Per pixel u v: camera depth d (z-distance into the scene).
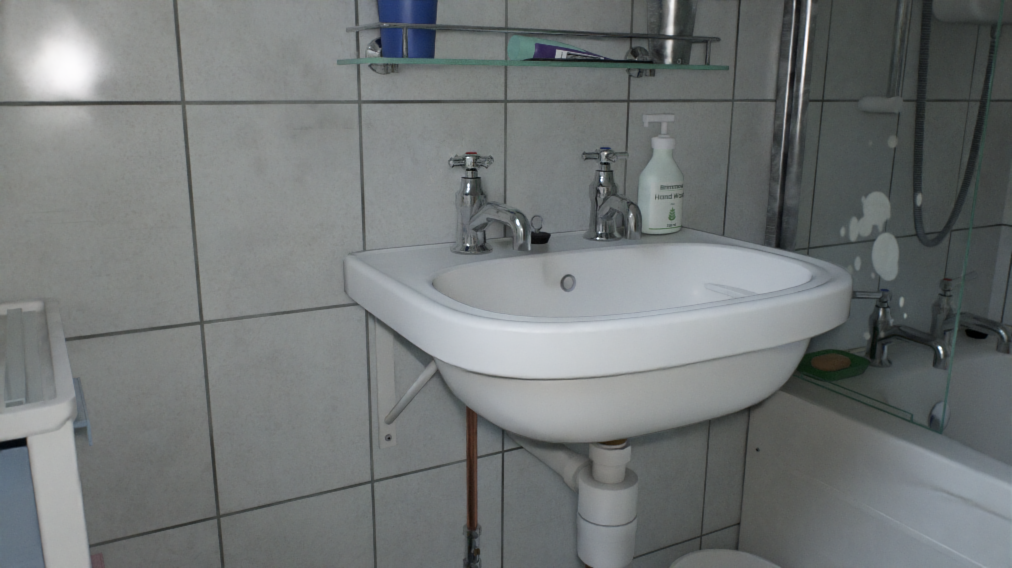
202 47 0.880
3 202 0.822
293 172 0.955
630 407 0.773
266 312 0.975
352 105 0.972
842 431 1.222
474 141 1.058
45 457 0.572
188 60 0.876
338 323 1.022
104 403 0.909
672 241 1.094
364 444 1.076
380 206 1.016
